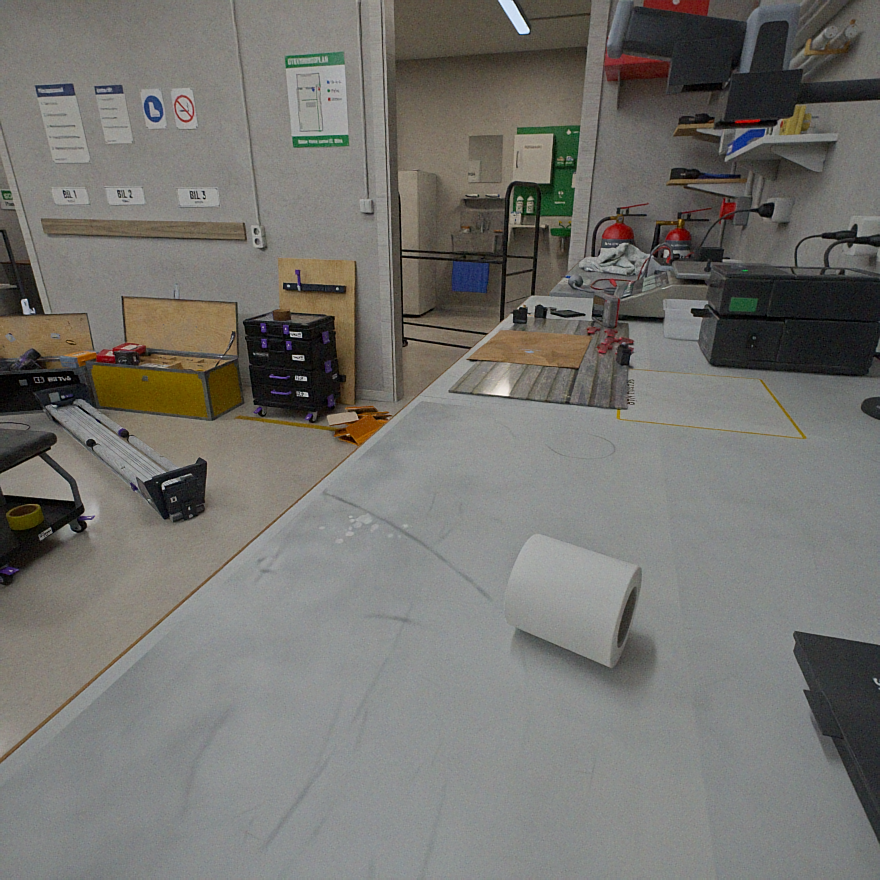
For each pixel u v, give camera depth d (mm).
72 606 1674
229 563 363
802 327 766
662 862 200
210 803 218
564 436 568
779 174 1722
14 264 5631
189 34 2993
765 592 339
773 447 545
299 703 261
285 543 385
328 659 287
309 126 2975
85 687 272
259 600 329
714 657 290
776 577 353
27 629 1584
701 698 266
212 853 202
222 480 2441
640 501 443
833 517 422
